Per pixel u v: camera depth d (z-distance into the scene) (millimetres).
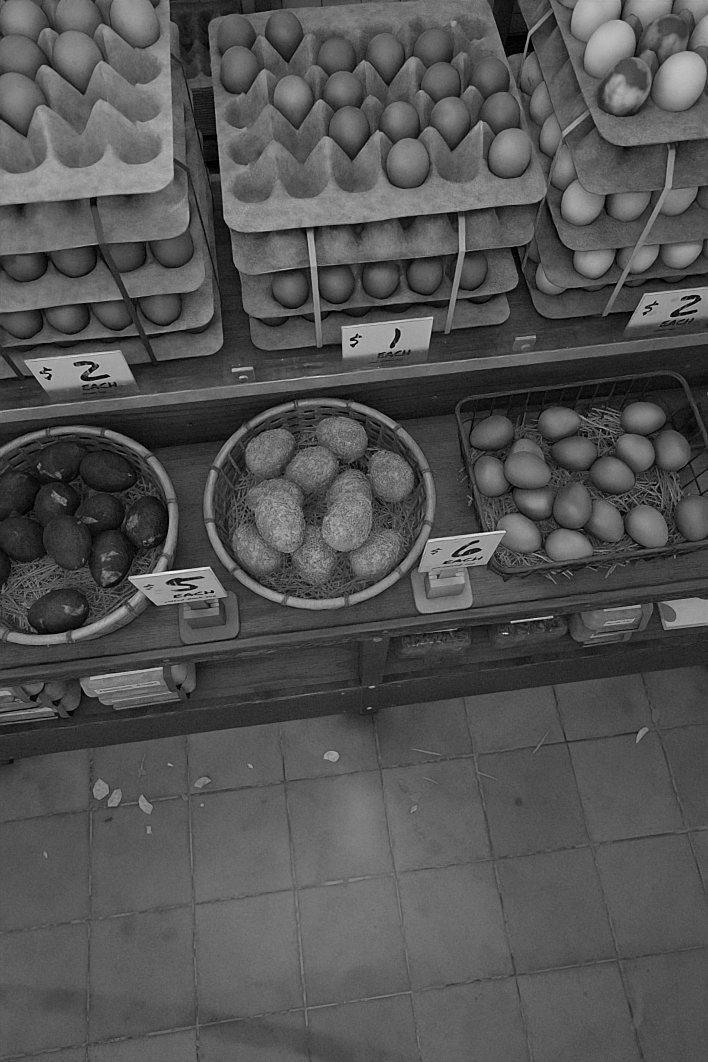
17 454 886
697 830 1426
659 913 1370
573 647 1203
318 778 1462
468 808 1440
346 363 811
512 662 1193
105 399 805
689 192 715
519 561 832
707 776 1465
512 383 887
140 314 753
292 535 752
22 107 595
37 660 812
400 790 1453
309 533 781
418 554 776
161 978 1327
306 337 807
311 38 707
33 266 690
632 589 823
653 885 1388
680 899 1379
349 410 851
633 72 595
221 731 1497
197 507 886
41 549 793
